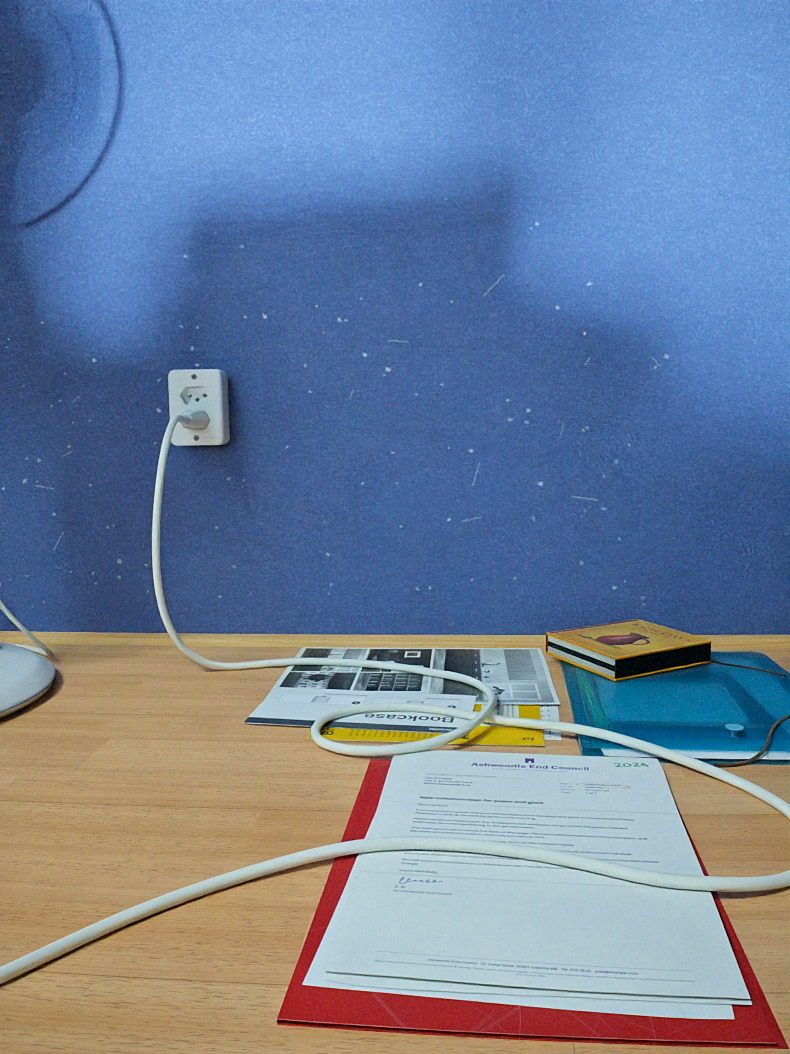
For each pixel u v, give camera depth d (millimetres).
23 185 1013
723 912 468
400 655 1002
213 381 996
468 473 1024
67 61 991
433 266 996
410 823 573
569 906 469
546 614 1040
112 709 824
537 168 975
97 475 1053
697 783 640
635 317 989
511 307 997
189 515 1052
